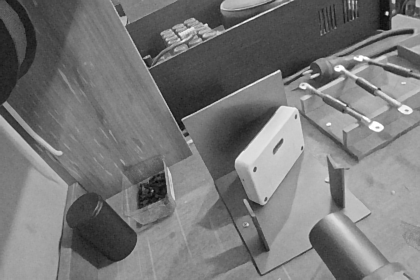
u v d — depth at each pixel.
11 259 0.259
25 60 0.212
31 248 0.295
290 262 0.281
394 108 0.343
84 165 0.413
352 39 0.541
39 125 0.359
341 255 0.190
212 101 0.518
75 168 0.411
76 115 0.369
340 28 0.519
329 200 0.314
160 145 0.437
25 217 0.311
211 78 0.493
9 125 0.365
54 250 0.332
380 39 0.529
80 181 0.426
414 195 0.282
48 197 0.377
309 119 0.423
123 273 0.341
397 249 0.250
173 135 0.435
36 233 0.316
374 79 0.433
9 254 0.260
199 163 0.446
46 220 0.347
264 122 0.373
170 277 0.315
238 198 0.363
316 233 0.212
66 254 0.319
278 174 0.346
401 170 0.310
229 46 0.471
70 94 0.352
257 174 0.309
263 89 0.344
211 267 0.308
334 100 0.373
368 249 0.186
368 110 0.388
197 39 0.592
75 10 0.303
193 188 0.409
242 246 0.314
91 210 0.314
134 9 1.021
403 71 0.369
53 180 0.411
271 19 0.467
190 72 0.474
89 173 0.423
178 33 0.671
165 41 0.699
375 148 0.339
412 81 0.410
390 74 0.428
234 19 0.629
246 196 0.361
